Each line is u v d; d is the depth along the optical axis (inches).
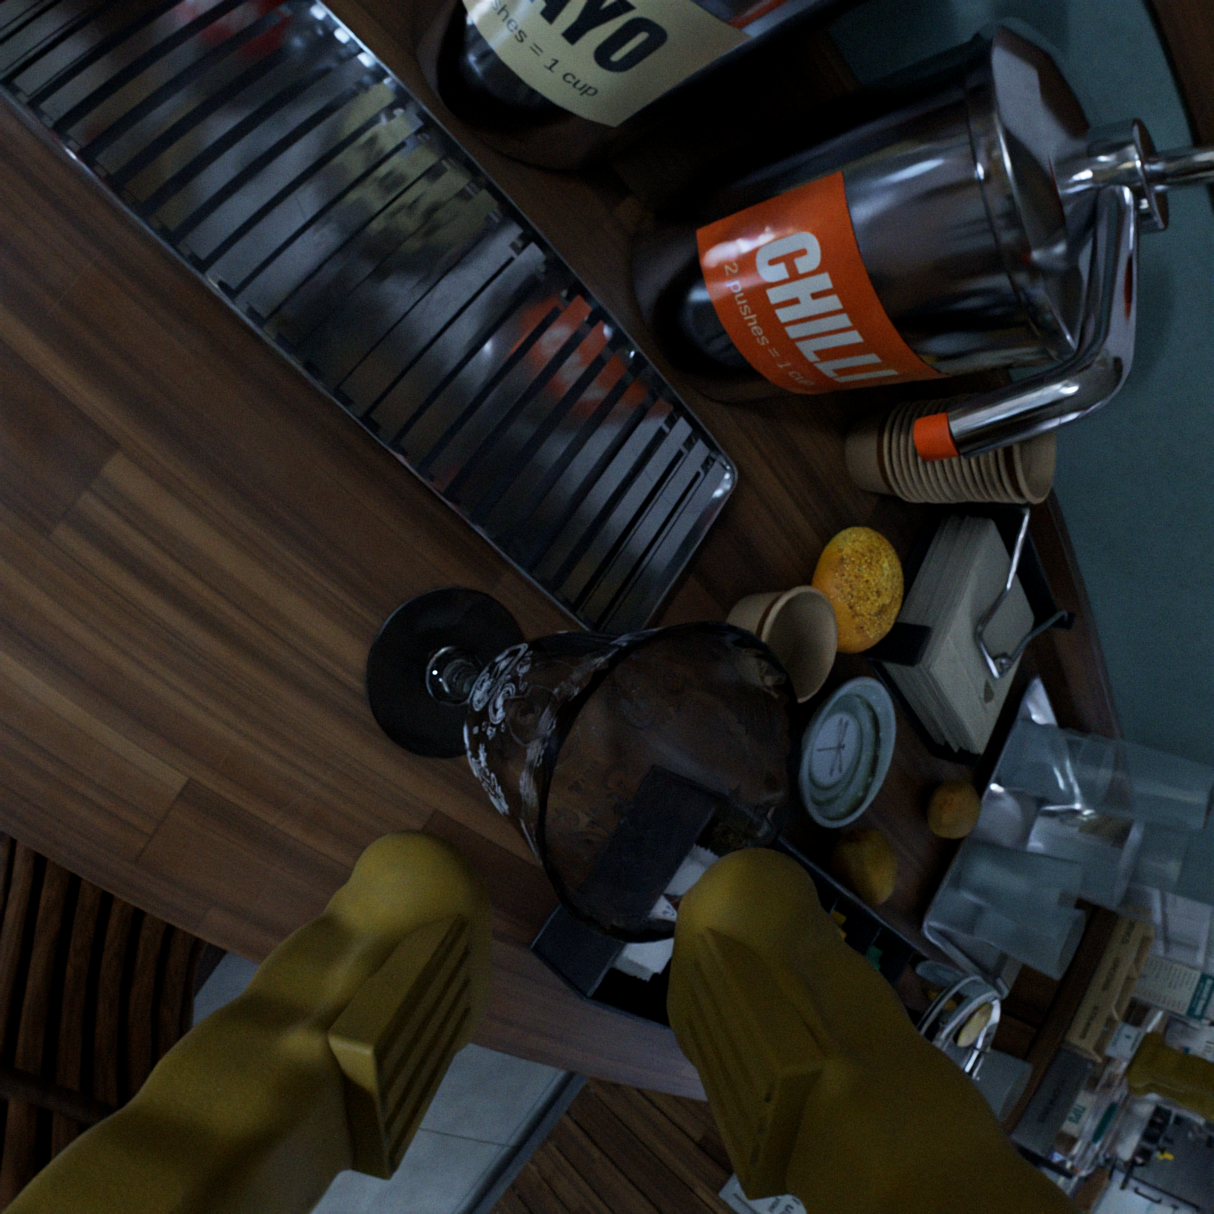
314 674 9.85
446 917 3.33
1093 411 5.55
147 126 7.22
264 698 9.45
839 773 16.68
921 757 19.70
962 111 6.57
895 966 17.35
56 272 7.26
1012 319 7.61
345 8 8.77
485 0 7.67
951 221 7.19
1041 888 28.74
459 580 11.02
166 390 8.32
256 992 2.65
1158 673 20.98
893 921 20.14
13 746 7.50
